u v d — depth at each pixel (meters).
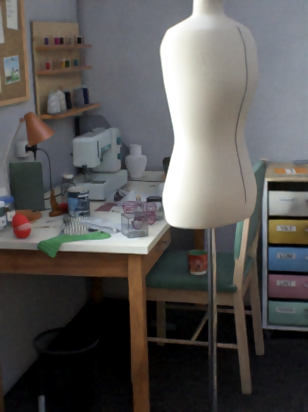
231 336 3.610
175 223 2.144
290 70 3.697
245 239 2.880
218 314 3.902
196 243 3.901
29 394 3.073
